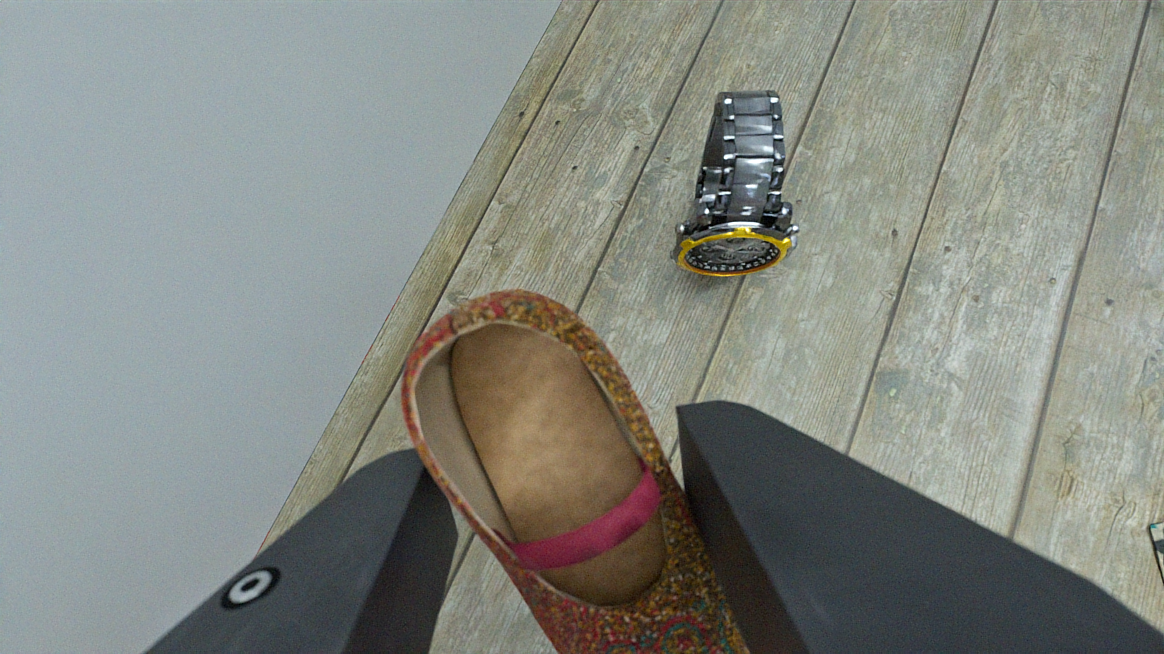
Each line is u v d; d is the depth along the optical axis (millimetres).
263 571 79
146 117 129
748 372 239
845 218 254
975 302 236
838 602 58
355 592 71
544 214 273
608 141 280
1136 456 213
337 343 236
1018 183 249
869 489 75
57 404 136
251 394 199
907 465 221
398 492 94
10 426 128
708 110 279
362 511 90
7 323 119
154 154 134
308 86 169
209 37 135
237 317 179
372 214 224
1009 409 223
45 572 150
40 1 103
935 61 271
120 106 123
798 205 258
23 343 123
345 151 195
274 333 198
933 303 238
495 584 227
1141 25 264
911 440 224
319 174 188
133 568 179
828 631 55
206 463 191
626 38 297
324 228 200
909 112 265
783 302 246
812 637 54
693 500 107
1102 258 235
